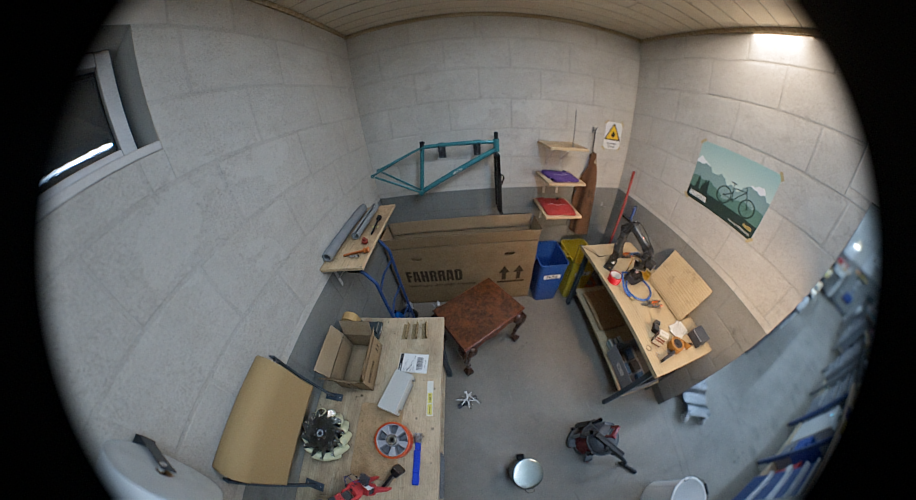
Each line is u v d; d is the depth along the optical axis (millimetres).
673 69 748
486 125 1532
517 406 1445
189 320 305
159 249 232
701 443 697
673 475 628
